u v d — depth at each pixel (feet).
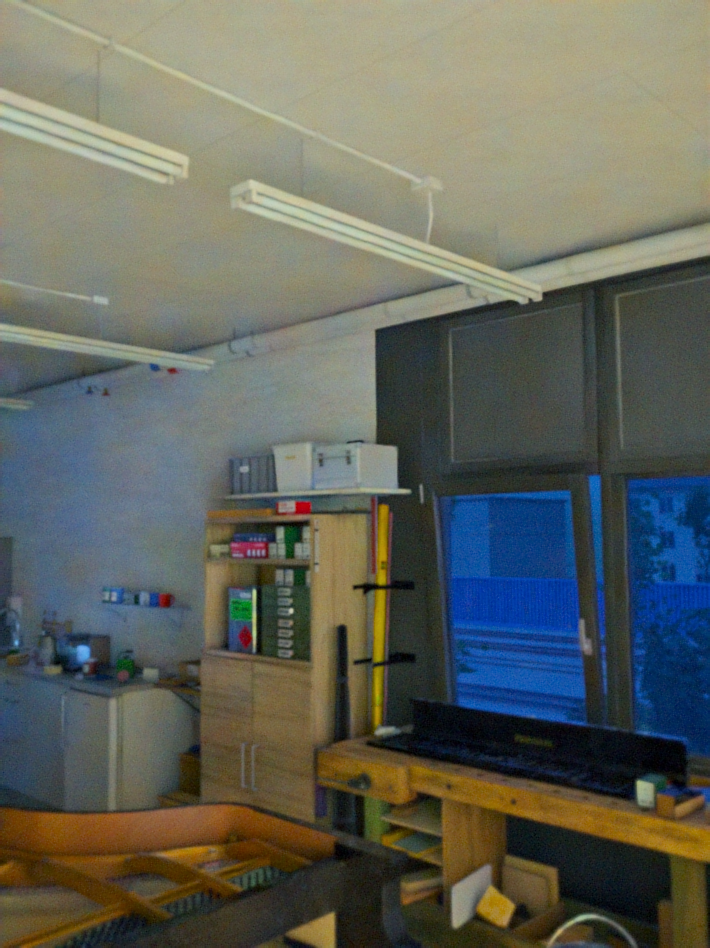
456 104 8.334
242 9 6.798
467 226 11.641
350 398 16.723
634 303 13.044
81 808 18.702
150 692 18.778
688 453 12.291
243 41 7.237
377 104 8.319
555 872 12.500
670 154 9.485
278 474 16.160
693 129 8.901
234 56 7.462
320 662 14.875
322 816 14.483
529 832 13.753
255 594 16.079
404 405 15.802
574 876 13.199
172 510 20.446
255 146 9.189
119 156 7.342
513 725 12.959
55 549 24.040
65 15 6.853
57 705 19.826
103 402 22.721
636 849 12.565
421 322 15.625
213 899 7.203
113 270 13.402
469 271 10.770
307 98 8.191
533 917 12.560
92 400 23.095
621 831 10.264
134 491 21.555
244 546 16.228
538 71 7.754
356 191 10.418
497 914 11.895
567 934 11.932
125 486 21.837
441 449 15.250
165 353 15.985
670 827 9.874
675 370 12.570
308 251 12.599
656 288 12.804
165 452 20.746
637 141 9.161
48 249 12.397
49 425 24.594
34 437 25.155
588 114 8.560
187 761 18.440
